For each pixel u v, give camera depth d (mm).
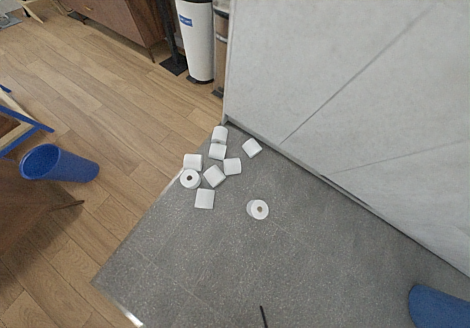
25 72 1000
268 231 799
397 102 338
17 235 460
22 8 1335
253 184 899
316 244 804
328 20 295
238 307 641
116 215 723
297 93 494
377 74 320
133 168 833
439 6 197
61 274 589
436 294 666
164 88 1112
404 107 337
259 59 471
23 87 945
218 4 599
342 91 400
